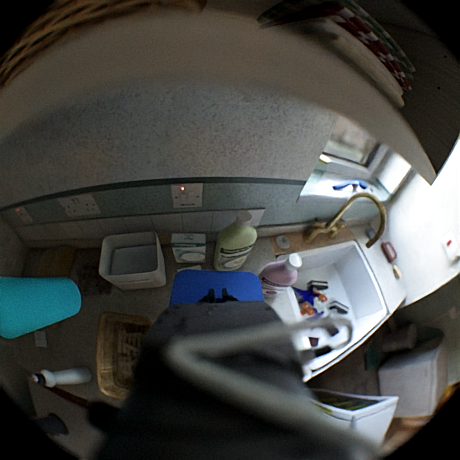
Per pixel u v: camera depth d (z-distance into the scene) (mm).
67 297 143
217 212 525
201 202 473
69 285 160
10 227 266
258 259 614
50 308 100
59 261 392
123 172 340
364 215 822
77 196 332
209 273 256
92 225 436
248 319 97
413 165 58
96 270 447
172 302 207
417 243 533
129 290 453
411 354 542
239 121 311
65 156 242
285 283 403
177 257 523
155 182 390
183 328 84
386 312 496
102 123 230
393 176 646
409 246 594
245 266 587
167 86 220
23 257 343
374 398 282
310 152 404
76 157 259
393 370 573
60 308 120
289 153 399
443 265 321
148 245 490
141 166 343
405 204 620
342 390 740
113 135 261
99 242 496
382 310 517
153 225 509
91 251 501
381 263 687
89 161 283
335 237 755
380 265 676
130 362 287
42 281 109
